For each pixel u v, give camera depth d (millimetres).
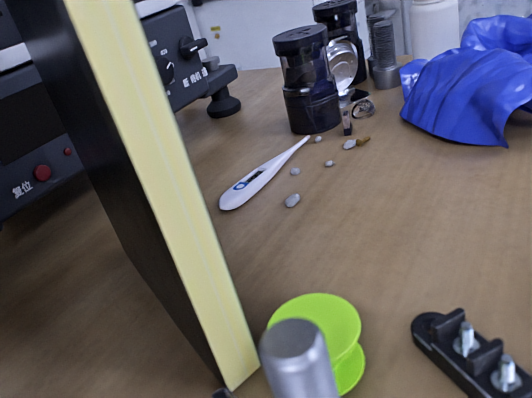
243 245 298
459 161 326
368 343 208
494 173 303
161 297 248
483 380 167
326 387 137
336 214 304
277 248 287
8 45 306
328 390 138
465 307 213
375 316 221
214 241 176
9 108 312
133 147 145
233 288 188
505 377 161
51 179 342
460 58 348
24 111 321
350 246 271
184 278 171
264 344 135
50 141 340
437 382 184
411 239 264
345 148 385
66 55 152
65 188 457
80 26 127
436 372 188
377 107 450
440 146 352
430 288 228
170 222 161
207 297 180
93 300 285
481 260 237
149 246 196
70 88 176
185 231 166
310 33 391
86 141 212
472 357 167
